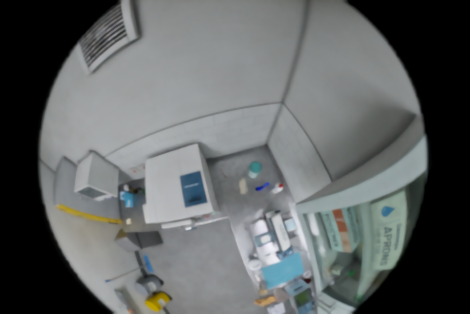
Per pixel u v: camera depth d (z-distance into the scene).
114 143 0.570
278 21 0.257
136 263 1.126
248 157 1.256
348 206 0.179
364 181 0.135
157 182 0.728
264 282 0.683
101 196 0.578
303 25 0.254
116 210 0.900
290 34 0.321
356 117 0.290
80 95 0.169
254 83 0.595
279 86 0.647
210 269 1.376
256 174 1.053
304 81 0.503
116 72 0.250
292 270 0.715
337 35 0.151
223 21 0.252
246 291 1.152
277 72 0.547
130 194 1.015
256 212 1.012
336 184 0.329
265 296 0.590
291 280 0.658
